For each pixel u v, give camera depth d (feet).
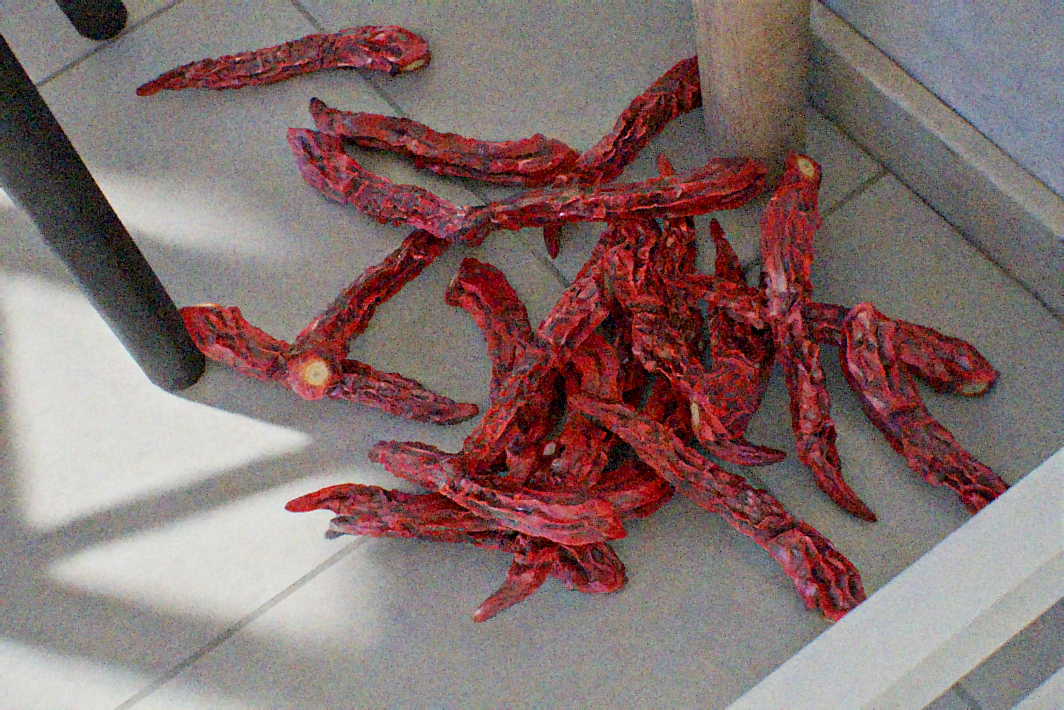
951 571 1.267
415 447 2.205
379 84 2.676
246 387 2.417
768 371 2.281
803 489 2.232
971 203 2.324
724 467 2.262
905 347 2.249
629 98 2.601
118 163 2.658
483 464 2.071
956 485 2.157
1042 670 2.070
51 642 2.249
